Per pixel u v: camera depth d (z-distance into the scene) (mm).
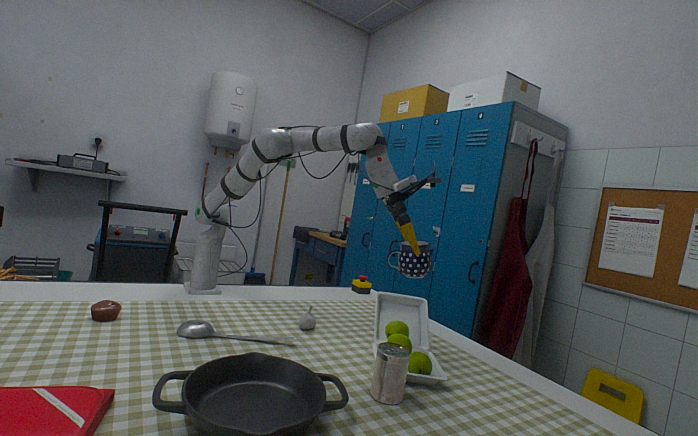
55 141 2499
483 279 1690
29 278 1663
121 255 2089
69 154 2548
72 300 1059
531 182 1798
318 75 3474
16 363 703
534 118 1745
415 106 2344
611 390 1625
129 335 897
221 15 2957
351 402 761
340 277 2808
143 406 638
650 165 1600
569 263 1836
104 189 2682
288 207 3479
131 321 981
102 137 2599
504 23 2347
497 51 2367
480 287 1690
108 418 593
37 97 2421
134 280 2141
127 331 917
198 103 2947
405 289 2097
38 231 2510
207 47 2931
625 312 1614
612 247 1673
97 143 2571
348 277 2612
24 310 939
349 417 707
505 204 1708
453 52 2699
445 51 2771
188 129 2932
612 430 827
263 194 3264
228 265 3160
